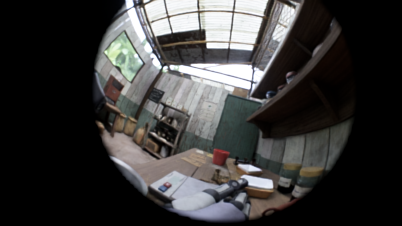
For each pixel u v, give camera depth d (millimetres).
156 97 2159
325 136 203
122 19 646
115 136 770
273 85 751
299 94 309
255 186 162
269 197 127
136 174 65
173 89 2334
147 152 1244
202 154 615
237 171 379
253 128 985
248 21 1963
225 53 2994
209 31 2239
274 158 513
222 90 2418
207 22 1978
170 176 142
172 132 1805
